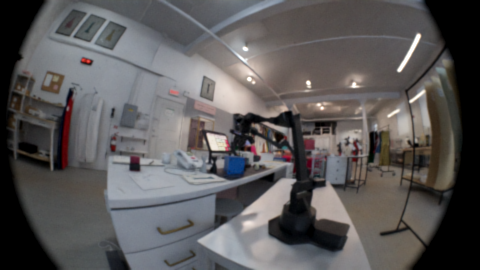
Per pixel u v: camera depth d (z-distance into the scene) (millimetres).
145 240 243
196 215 428
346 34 2109
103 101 1840
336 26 2019
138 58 2527
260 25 2745
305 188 355
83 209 520
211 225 483
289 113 452
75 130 1334
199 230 426
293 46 3334
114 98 2141
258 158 1664
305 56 3665
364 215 848
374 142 3311
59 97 919
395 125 3838
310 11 1900
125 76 2315
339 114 9140
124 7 1535
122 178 370
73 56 1021
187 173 700
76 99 1325
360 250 116
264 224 383
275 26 2692
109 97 2033
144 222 264
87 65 1422
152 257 234
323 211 419
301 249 217
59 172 689
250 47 3722
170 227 330
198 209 440
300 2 1558
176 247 323
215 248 243
